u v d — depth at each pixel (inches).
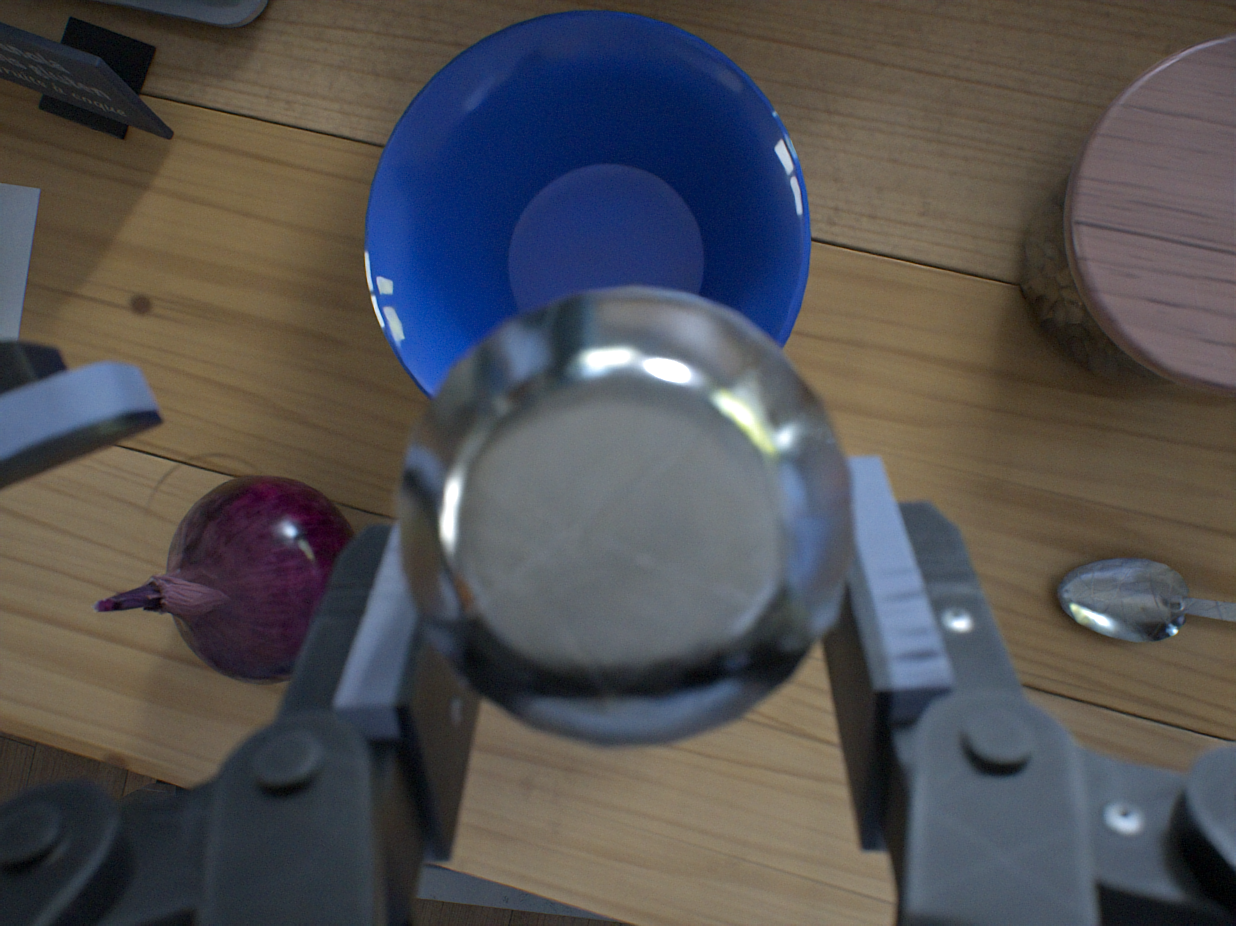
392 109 16.14
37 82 16.17
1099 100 14.81
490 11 15.94
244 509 14.12
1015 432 14.96
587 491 2.89
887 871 15.20
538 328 3.12
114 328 16.74
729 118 12.92
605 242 14.61
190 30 16.57
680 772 15.59
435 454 3.07
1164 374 11.33
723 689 3.01
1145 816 3.13
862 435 15.24
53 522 16.88
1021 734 3.10
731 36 15.47
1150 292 11.20
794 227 12.45
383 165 12.97
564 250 14.68
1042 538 14.92
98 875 3.02
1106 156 11.25
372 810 3.13
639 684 2.93
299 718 3.42
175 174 16.60
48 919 2.87
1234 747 3.08
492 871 15.96
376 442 16.18
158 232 16.64
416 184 13.39
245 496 14.30
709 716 3.14
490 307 14.39
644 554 2.89
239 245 16.47
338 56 16.26
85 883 2.98
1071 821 2.91
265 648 13.98
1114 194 11.24
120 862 3.11
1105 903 3.00
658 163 14.30
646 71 13.13
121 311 16.73
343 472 16.25
